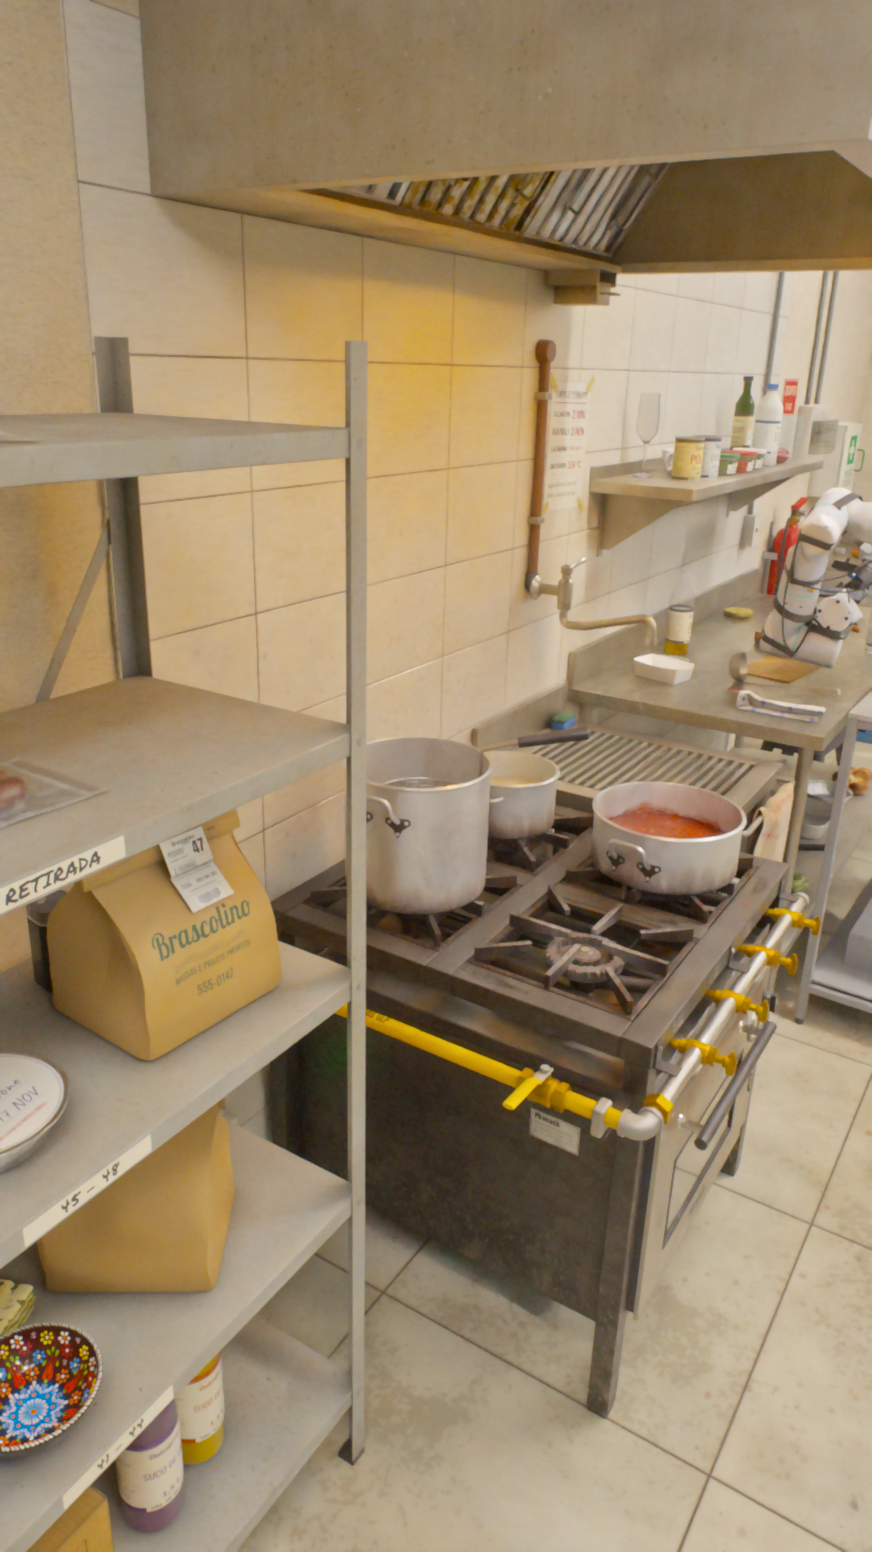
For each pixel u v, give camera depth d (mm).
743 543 3987
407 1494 1694
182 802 1058
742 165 2175
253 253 1585
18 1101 1094
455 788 1762
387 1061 1909
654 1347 1962
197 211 1479
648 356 2897
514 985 1684
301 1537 1627
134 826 1003
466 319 2105
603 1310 1746
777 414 3260
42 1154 1080
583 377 2594
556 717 2809
